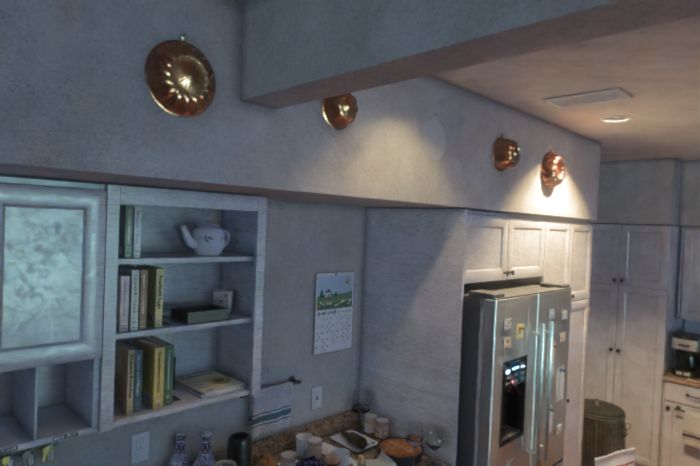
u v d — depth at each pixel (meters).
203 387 2.003
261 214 2.035
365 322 2.922
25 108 1.158
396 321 2.759
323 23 1.283
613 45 1.779
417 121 2.172
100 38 1.264
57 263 1.527
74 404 1.755
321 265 2.706
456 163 2.393
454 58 1.088
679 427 4.152
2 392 1.703
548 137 3.078
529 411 2.682
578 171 3.424
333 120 1.793
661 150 3.899
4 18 1.123
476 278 2.613
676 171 4.294
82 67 1.238
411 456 2.458
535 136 2.956
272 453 2.499
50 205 1.502
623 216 4.497
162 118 1.384
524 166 2.875
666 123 2.966
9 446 1.474
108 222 1.622
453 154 2.373
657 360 4.293
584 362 3.716
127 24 1.309
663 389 4.248
